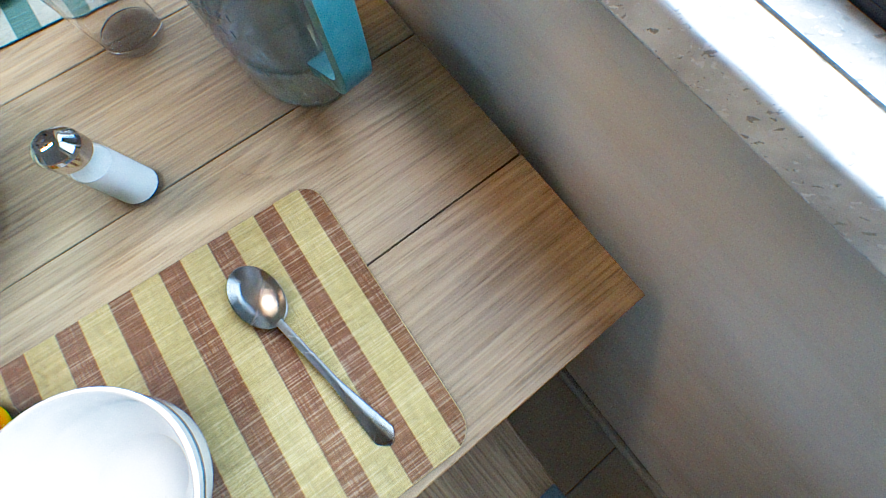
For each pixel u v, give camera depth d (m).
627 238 0.356
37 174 0.344
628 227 0.343
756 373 0.320
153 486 0.276
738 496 0.523
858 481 0.297
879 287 0.192
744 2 0.158
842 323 0.222
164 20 0.388
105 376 0.301
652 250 0.334
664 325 0.399
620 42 0.230
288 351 0.308
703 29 0.155
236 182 0.347
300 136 0.359
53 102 0.363
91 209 0.337
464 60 0.404
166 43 0.382
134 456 0.281
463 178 0.352
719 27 0.155
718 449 0.481
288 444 0.291
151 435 0.285
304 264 0.326
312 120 0.364
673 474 0.729
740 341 0.311
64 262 0.325
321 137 0.360
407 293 0.325
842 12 0.158
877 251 0.149
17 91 0.365
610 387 0.719
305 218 0.336
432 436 0.295
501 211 0.345
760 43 0.153
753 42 0.153
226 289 0.310
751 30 0.155
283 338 0.311
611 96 0.263
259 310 0.313
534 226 0.342
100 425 0.274
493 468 0.556
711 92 0.165
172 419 0.238
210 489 0.251
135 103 0.364
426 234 0.338
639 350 0.495
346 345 0.310
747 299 0.275
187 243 0.332
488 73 0.380
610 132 0.286
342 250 0.330
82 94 0.365
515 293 0.327
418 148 0.359
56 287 0.320
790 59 0.152
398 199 0.346
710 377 0.387
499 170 0.355
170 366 0.304
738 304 0.286
